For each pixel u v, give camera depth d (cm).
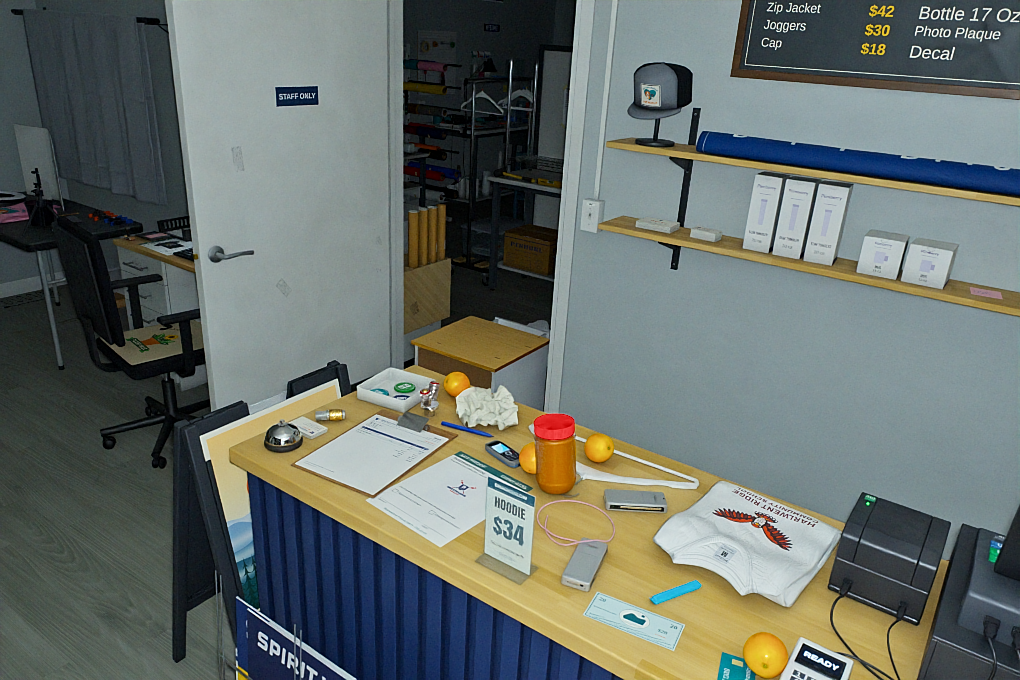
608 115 271.5
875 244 217.9
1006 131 205.0
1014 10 195.6
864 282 218.4
